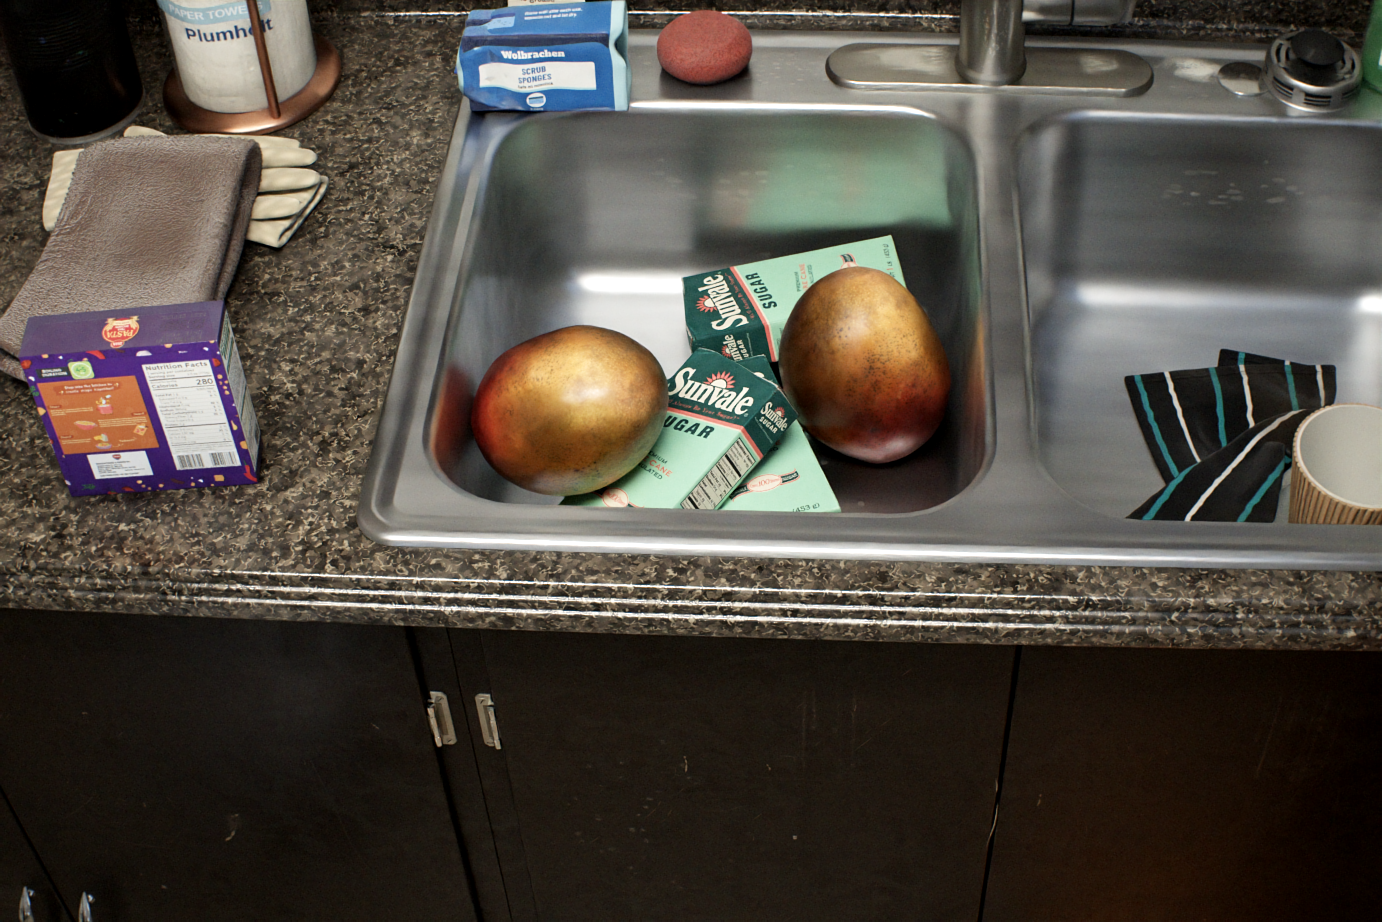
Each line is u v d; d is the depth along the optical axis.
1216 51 1.561
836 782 1.384
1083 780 1.362
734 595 1.215
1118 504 1.477
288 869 1.535
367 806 1.456
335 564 1.240
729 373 1.452
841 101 1.535
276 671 1.340
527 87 1.517
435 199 1.474
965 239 1.514
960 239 1.548
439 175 1.500
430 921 1.576
